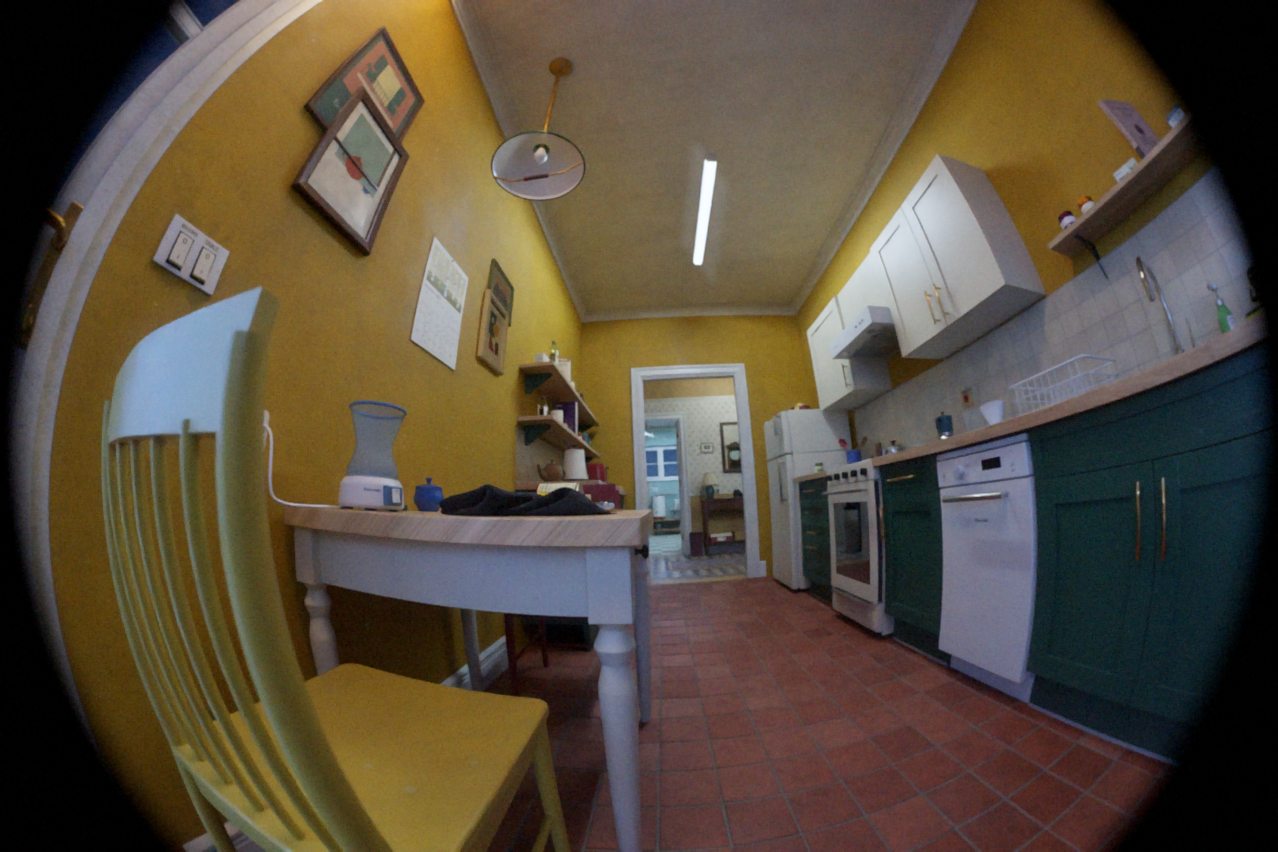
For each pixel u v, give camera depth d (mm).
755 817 535
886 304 1771
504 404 1847
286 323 545
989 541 828
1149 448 286
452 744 334
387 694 421
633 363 3914
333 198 604
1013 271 894
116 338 154
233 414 104
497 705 459
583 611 509
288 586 507
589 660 1632
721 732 948
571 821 553
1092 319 656
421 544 538
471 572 527
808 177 2077
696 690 1274
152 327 224
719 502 5257
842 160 1869
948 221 1115
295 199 494
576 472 2203
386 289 897
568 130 1736
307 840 96
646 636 1107
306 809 96
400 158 823
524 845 452
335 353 711
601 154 1948
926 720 714
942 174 1043
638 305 3922
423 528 503
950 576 1002
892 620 1432
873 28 891
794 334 3899
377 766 246
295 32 259
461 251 1344
